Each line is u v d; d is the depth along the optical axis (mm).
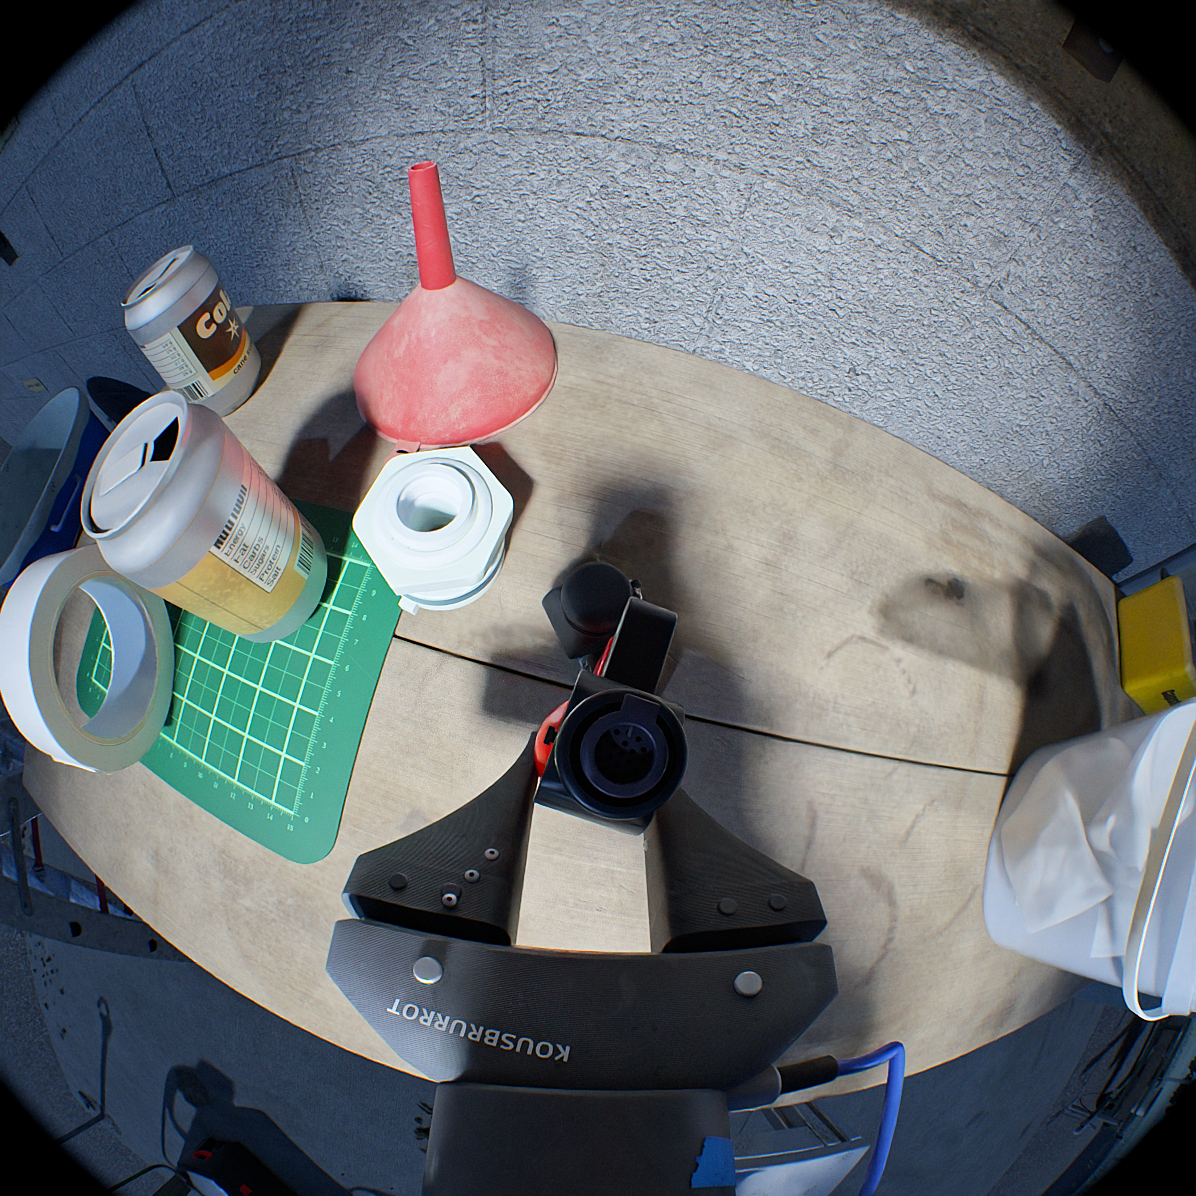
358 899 80
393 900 80
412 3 84
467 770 192
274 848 165
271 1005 136
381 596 208
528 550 226
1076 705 237
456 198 272
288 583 164
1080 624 262
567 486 239
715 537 239
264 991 138
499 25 116
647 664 118
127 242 230
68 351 407
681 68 143
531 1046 54
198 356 177
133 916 662
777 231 253
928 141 129
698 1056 53
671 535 236
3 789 226
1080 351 197
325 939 157
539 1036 56
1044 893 137
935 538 259
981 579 256
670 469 249
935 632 235
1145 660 220
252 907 155
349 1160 489
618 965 71
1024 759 219
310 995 144
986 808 206
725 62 131
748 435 263
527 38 128
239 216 257
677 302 348
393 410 221
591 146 218
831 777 206
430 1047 50
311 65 116
